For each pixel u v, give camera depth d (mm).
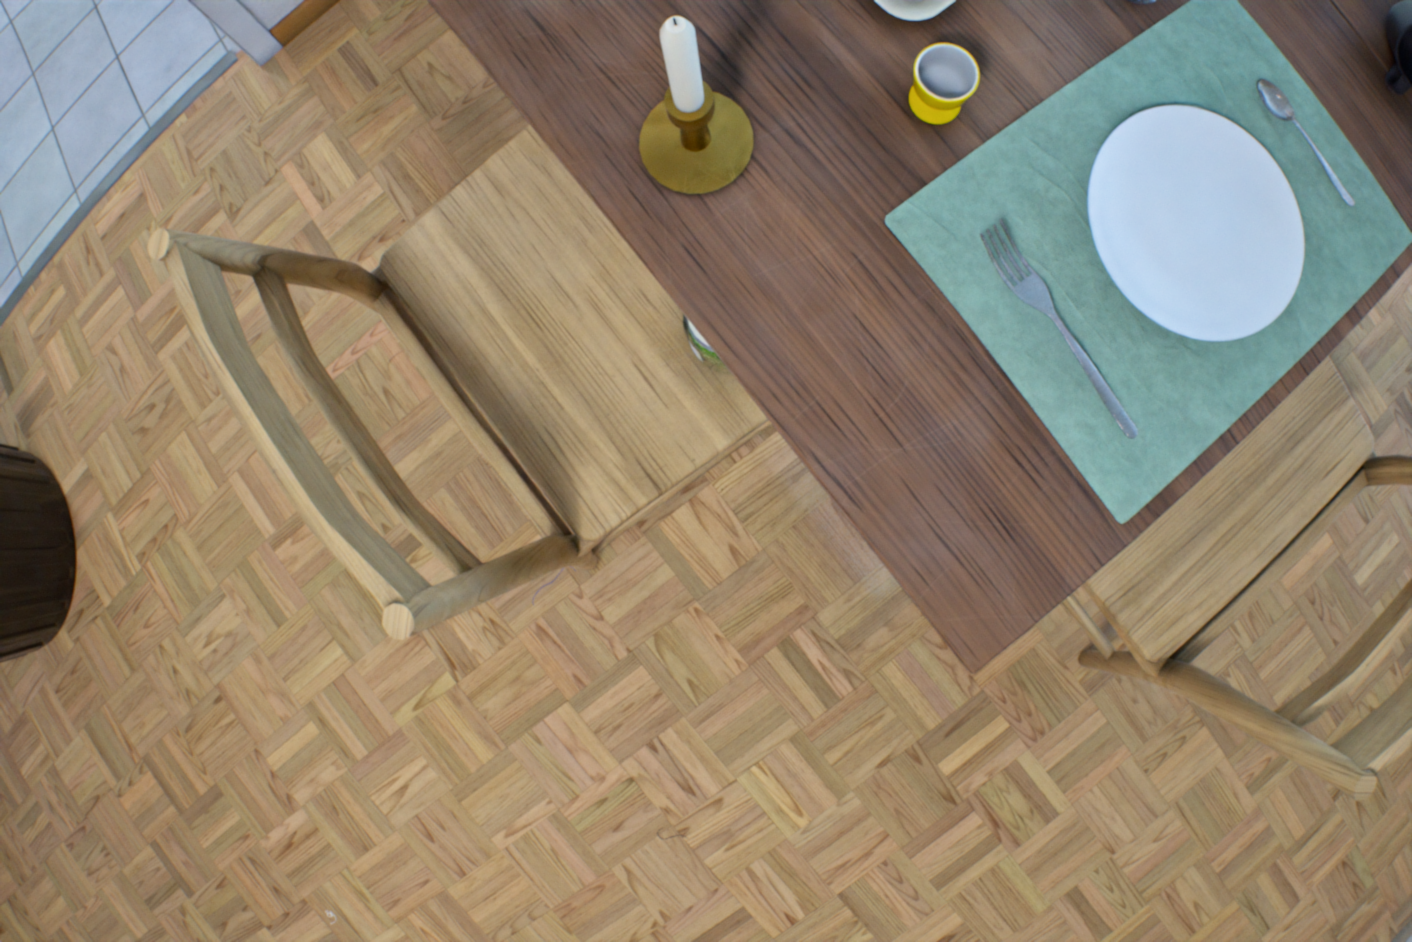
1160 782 1538
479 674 1545
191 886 1531
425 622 728
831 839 1537
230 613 1547
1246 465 1094
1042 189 808
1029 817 1537
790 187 811
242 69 1577
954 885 1534
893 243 809
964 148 812
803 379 806
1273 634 1546
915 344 807
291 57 1577
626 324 1099
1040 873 1534
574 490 1093
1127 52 812
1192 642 1108
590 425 1095
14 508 1337
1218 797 1537
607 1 816
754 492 1553
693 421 1096
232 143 1572
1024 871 1534
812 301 808
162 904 1529
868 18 816
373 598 1548
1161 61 812
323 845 1535
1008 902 1533
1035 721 1542
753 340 807
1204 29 814
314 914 1531
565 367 1097
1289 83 812
